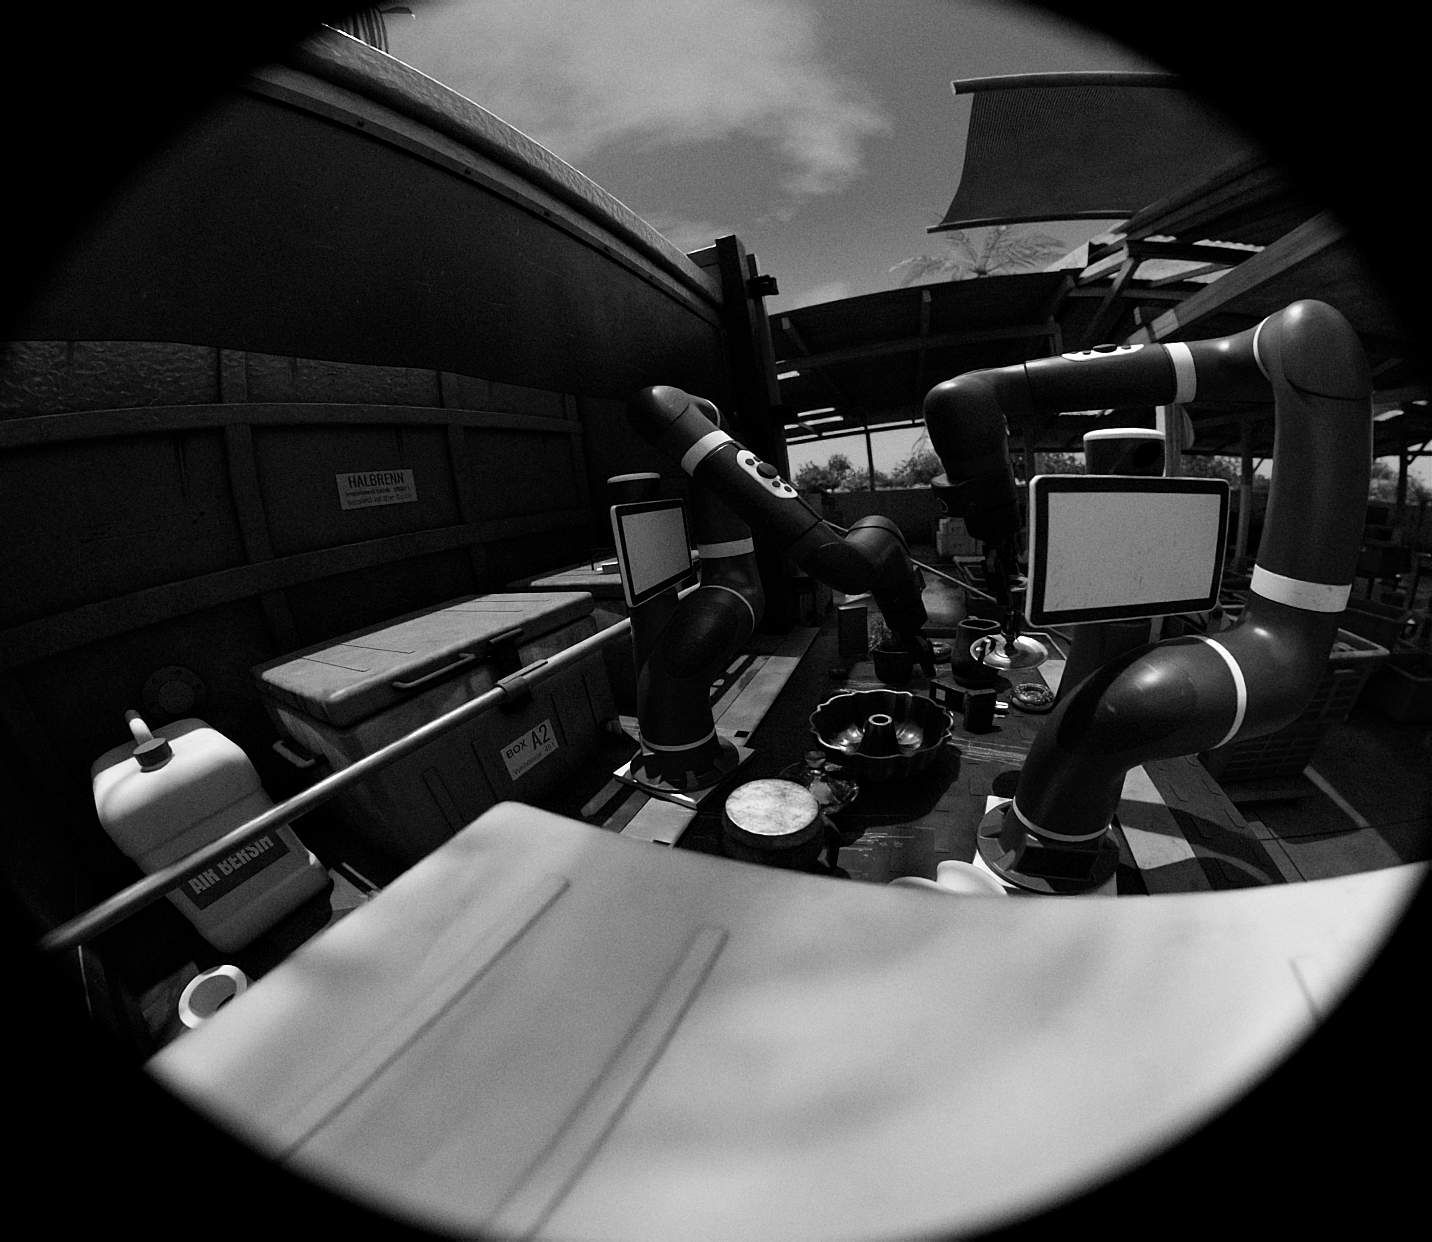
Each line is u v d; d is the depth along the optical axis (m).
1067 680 0.424
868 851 0.581
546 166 0.525
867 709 0.912
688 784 0.760
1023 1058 0.075
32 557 0.309
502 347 0.535
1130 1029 0.069
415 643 0.659
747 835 0.457
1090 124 0.504
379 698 0.510
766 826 0.461
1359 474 0.171
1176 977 0.079
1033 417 5.673
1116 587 0.352
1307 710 0.768
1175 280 1.849
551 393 1.511
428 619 0.838
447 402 1.106
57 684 0.347
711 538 0.833
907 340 2.847
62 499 0.347
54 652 0.339
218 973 0.271
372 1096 0.067
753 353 1.316
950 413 0.442
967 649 1.019
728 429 0.789
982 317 2.576
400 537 1.018
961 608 3.878
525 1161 0.056
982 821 0.561
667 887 0.181
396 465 1.008
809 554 0.618
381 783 0.499
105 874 0.336
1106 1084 0.055
